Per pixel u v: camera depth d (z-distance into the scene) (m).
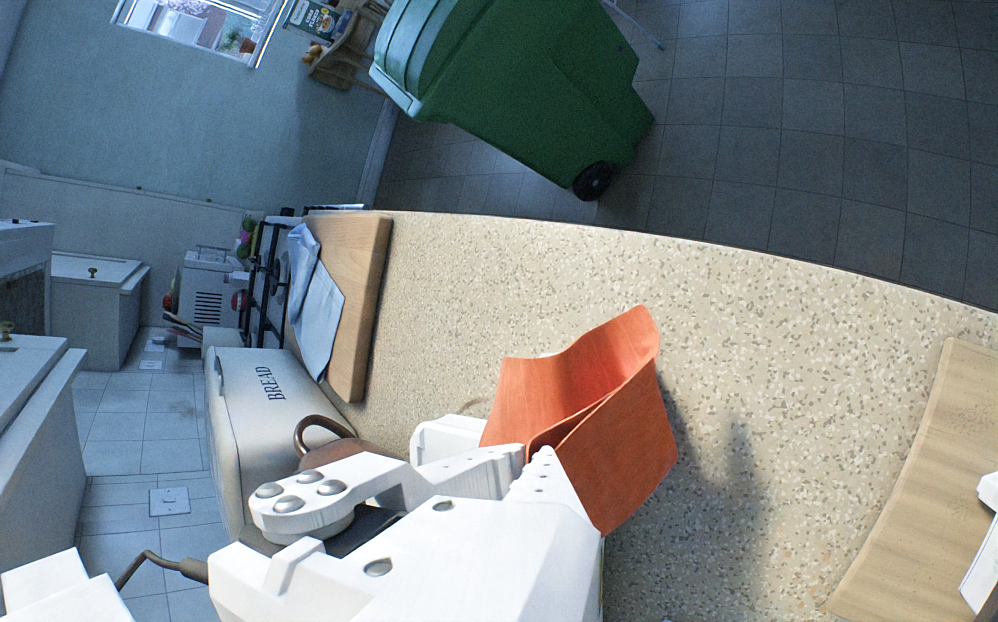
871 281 0.133
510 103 0.790
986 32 0.346
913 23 0.492
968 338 0.094
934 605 0.076
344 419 0.478
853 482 0.129
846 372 0.140
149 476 0.495
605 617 0.211
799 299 0.160
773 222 0.868
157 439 0.609
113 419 0.577
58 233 0.781
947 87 0.466
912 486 0.101
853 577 0.110
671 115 1.077
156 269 1.178
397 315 0.403
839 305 0.145
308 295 0.526
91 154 1.004
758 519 0.160
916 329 0.115
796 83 0.790
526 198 1.479
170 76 1.194
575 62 0.805
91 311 0.674
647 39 1.129
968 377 0.088
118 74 0.970
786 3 0.764
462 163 1.778
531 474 0.093
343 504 0.058
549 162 1.003
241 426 0.367
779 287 0.167
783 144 0.838
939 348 0.106
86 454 0.432
